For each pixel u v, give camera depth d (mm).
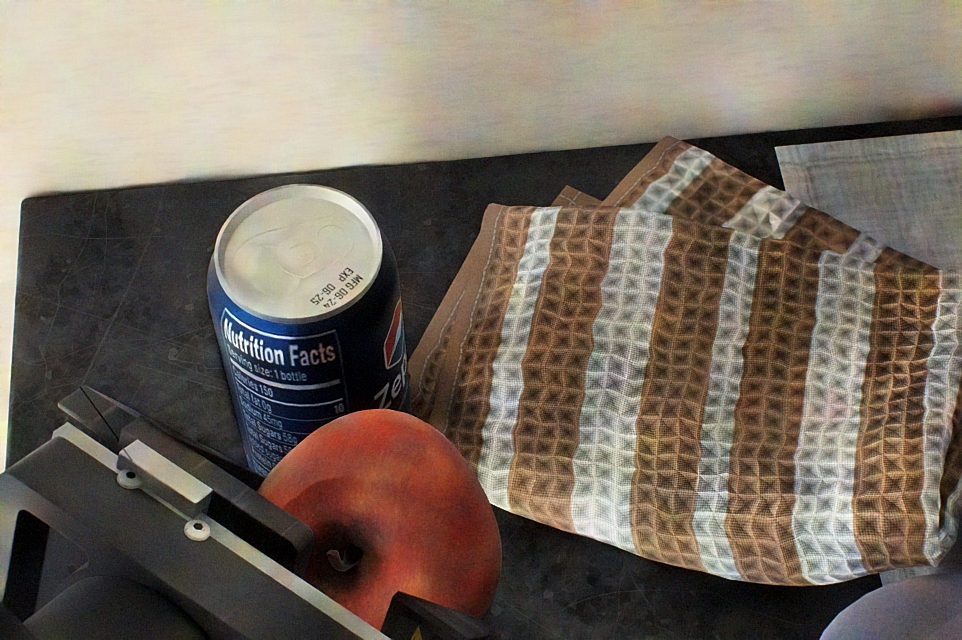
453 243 702
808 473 602
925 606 548
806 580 600
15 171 712
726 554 602
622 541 614
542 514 620
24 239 708
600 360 641
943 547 588
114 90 680
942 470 591
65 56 663
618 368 639
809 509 592
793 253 667
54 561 435
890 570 617
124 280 696
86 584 402
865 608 555
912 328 640
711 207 691
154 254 703
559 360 643
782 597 613
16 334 683
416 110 705
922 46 702
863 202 708
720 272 663
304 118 703
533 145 729
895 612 548
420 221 709
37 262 702
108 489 412
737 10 676
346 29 665
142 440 421
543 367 643
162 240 707
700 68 701
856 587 615
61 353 677
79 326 684
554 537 628
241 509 412
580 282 660
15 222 738
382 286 551
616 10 670
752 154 724
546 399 637
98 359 675
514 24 671
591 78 700
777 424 621
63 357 676
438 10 661
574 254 669
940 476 589
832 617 609
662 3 669
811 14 682
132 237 708
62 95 679
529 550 626
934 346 630
